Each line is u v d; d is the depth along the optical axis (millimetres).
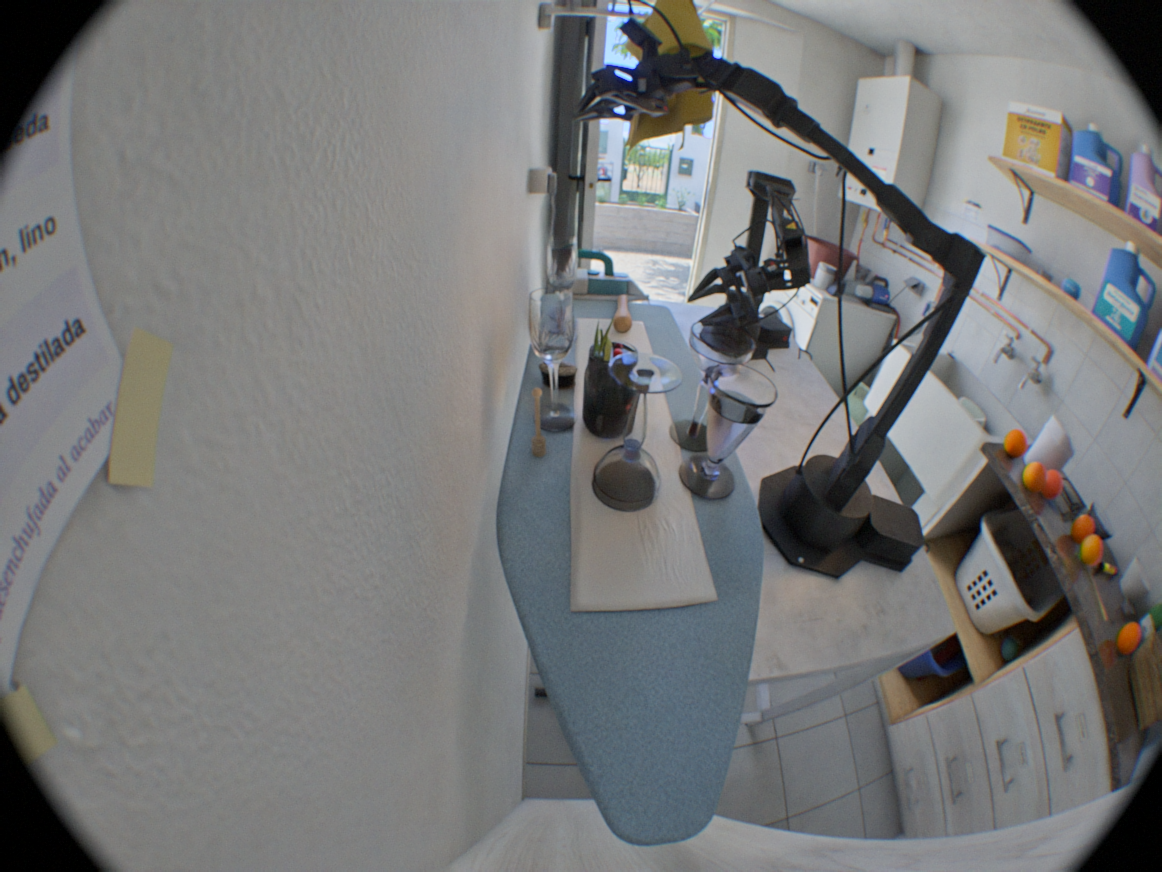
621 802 223
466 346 394
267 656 93
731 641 344
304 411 133
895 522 443
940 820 329
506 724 598
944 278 260
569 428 584
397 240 202
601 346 496
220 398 83
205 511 76
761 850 193
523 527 444
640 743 267
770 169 1535
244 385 95
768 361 840
